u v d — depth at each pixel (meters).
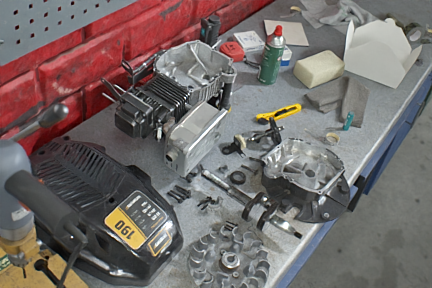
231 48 1.753
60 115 0.712
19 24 1.074
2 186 0.691
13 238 0.770
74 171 1.135
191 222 1.203
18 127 1.259
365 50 1.727
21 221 0.748
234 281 1.071
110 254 1.027
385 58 1.709
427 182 2.627
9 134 1.240
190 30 1.747
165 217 1.106
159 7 1.544
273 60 1.622
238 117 1.537
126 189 1.124
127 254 1.023
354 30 2.047
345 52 1.792
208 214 1.230
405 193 2.544
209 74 1.516
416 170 2.692
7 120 1.200
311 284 2.053
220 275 1.056
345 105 1.618
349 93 1.665
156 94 1.328
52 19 1.150
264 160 1.341
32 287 0.957
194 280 1.059
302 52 1.869
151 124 1.320
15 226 0.746
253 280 1.063
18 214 0.735
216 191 1.293
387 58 1.705
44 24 1.136
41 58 1.210
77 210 1.054
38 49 1.190
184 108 1.348
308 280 2.067
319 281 2.069
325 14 2.112
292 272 1.184
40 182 0.685
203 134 1.250
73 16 1.244
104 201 1.085
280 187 1.327
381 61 1.723
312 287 2.041
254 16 2.023
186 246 1.146
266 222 1.175
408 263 2.193
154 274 1.047
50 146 1.231
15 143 0.719
